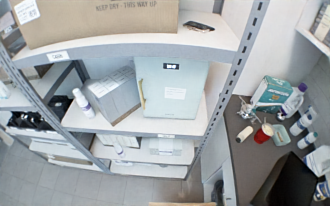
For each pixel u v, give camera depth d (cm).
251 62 76.3
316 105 70.1
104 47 33.0
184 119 74.1
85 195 133.0
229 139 77.6
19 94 57.8
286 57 69.1
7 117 134.8
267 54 70.1
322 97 64.8
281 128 80.2
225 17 56.9
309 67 70.7
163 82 52.8
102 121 70.9
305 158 67.7
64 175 142.1
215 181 127.0
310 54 63.1
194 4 53.2
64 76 69.8
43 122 82.3
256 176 65.5
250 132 72.4
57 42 34.4
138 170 144.0
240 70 37.3
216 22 46.2
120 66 83.5
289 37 58.5
